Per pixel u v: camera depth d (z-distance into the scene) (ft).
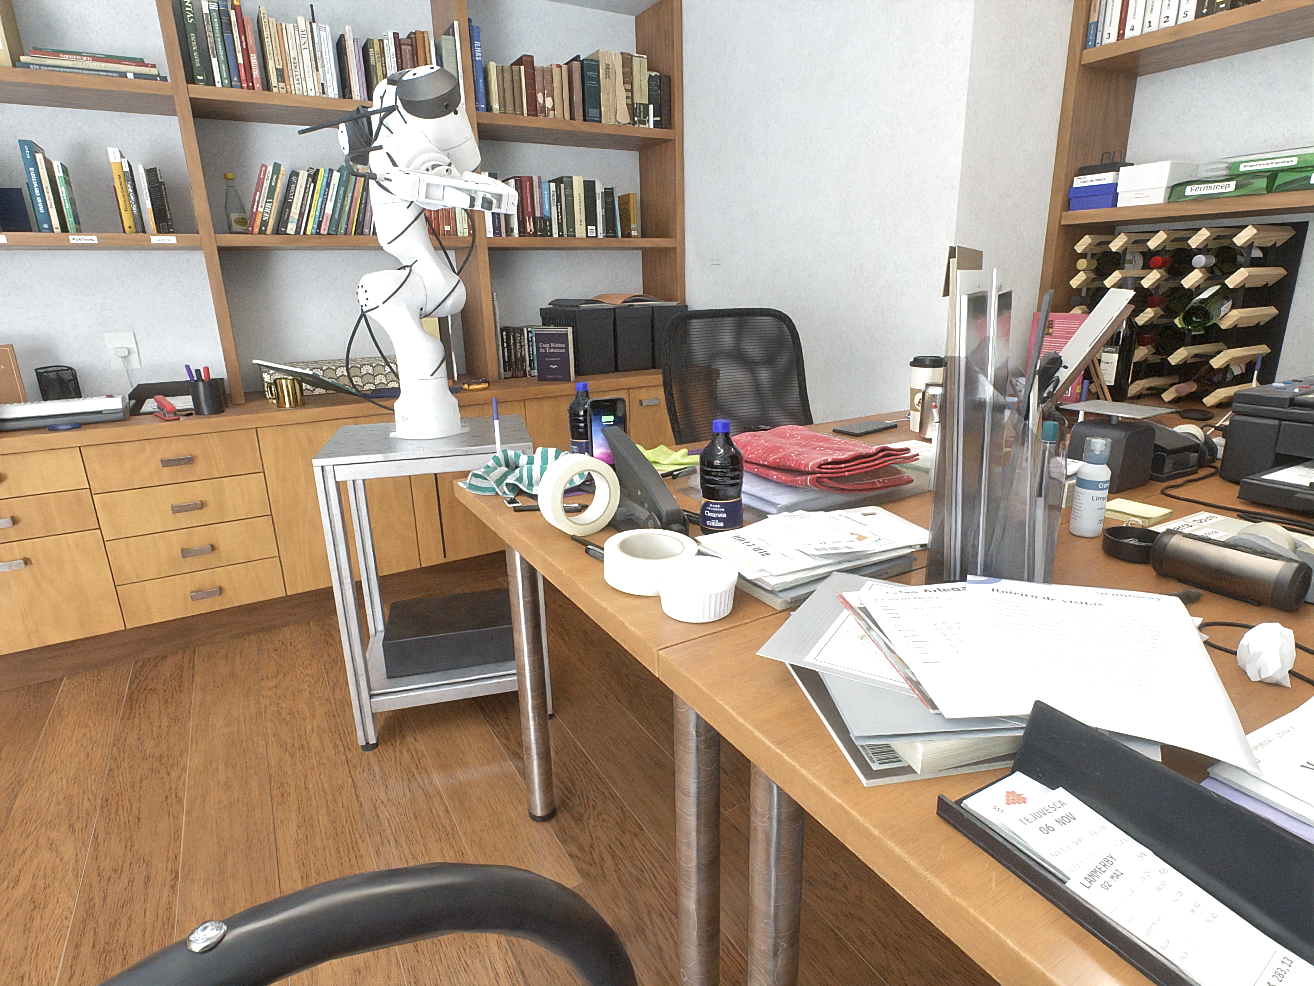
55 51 6.465
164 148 7.688
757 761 1.919
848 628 2.208
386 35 7.626
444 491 8.273
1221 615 2.482
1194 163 6.236
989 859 1.474
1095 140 6.849
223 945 0.839
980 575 2.591
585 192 9.130
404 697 5.713
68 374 7.541
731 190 8.934
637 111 9.230
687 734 2.761
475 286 8.889
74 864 4.682
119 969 3.951
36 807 5.208
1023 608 2.250
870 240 7.169
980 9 5.890
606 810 5.057
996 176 6.443
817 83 7.437
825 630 2.199
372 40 7.582
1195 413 5.772
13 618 6.515
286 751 5.776
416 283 5.359
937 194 6.428
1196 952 1.231
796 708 2.003
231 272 8.247
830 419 8.073
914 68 6.423
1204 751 1.595
